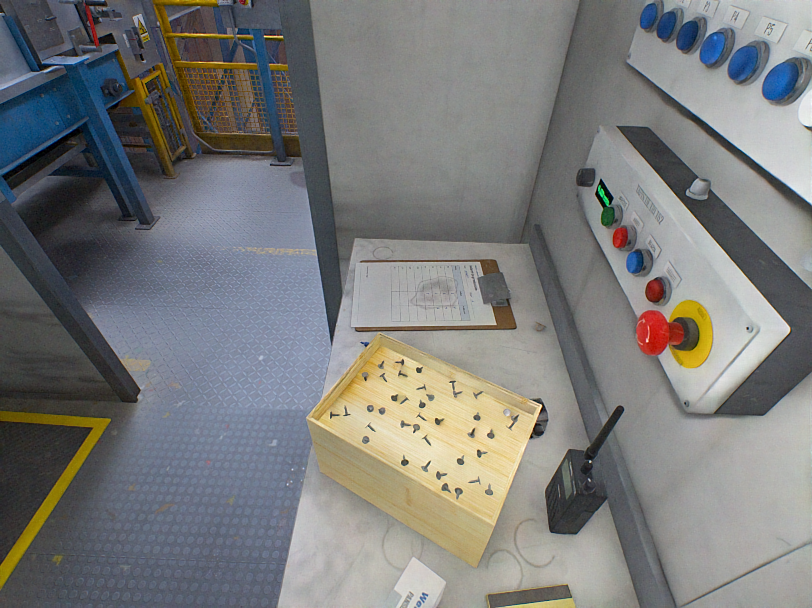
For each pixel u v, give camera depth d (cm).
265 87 318.3
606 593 53.1
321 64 92.2
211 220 293.6
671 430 49.5
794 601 33.3
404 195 113.2
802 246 33.7
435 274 97.9
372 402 58.0
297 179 339.5
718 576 41.3
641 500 55.2
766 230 37.2
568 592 52.2
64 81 232.0
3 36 198.1
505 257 103.7
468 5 84.1
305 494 61.2
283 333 218.2
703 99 36.4
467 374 59.3
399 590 46.5
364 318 87.0
